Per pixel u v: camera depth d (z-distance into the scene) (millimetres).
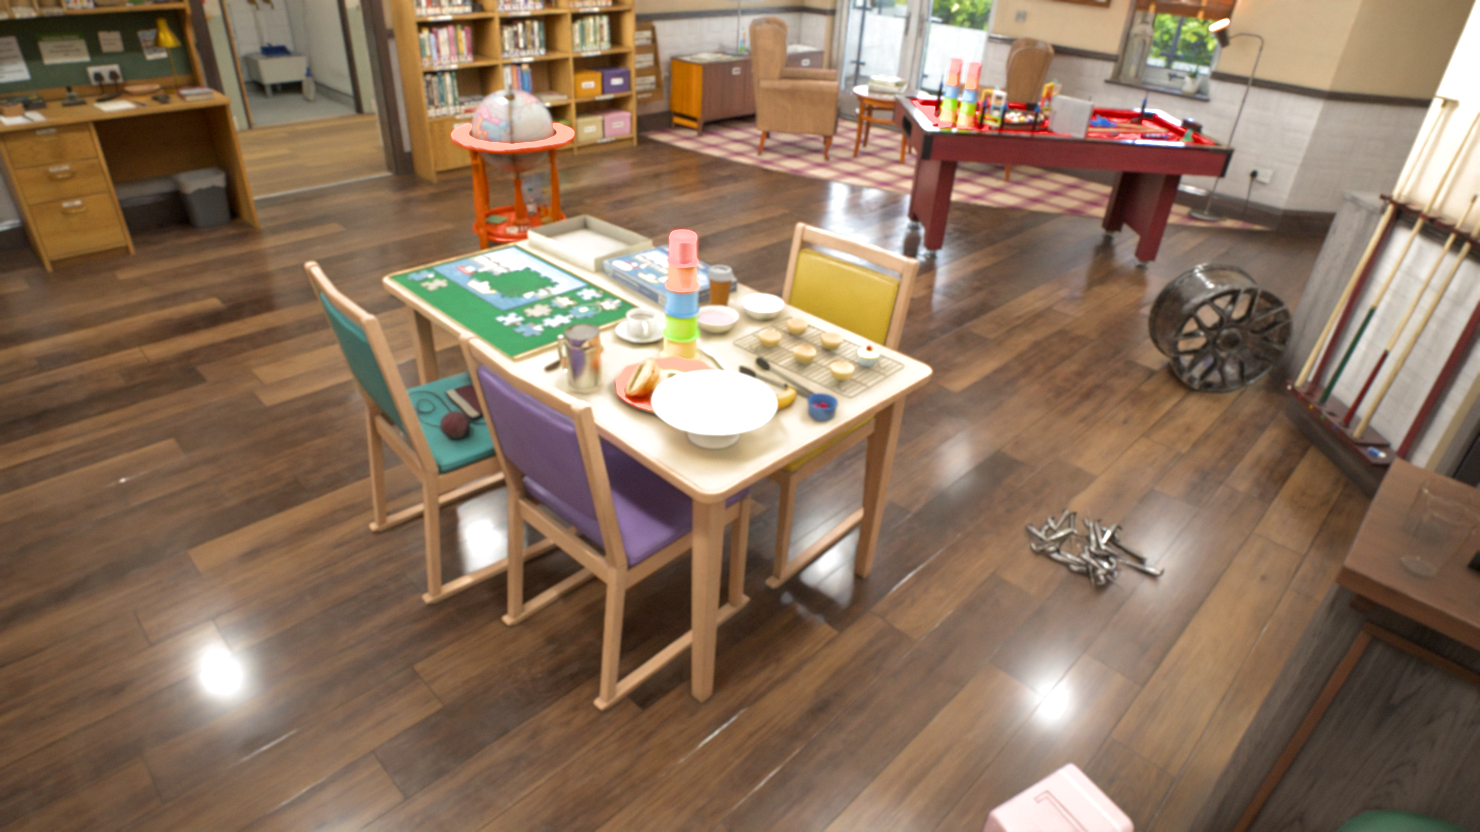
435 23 5654
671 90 7303
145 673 2122
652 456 1803
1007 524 2849
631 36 6517
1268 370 3668
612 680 2080
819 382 2121
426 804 1864
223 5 6409
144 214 4882
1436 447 2832
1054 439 3335
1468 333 2675
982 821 1899
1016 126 4818
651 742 2039
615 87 6616
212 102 4453
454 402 2440
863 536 2507
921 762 2027
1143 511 2950
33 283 4118
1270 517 2955
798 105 6599
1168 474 3160
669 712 2118
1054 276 4882
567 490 1843
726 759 2009
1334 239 3520
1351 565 1276
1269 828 1624
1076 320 4353
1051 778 1720
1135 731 2133
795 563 2593
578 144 6561
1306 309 3684
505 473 2107
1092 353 4026
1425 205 2900
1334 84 5398
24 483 2756
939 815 1907
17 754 1896
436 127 5670
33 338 3626
